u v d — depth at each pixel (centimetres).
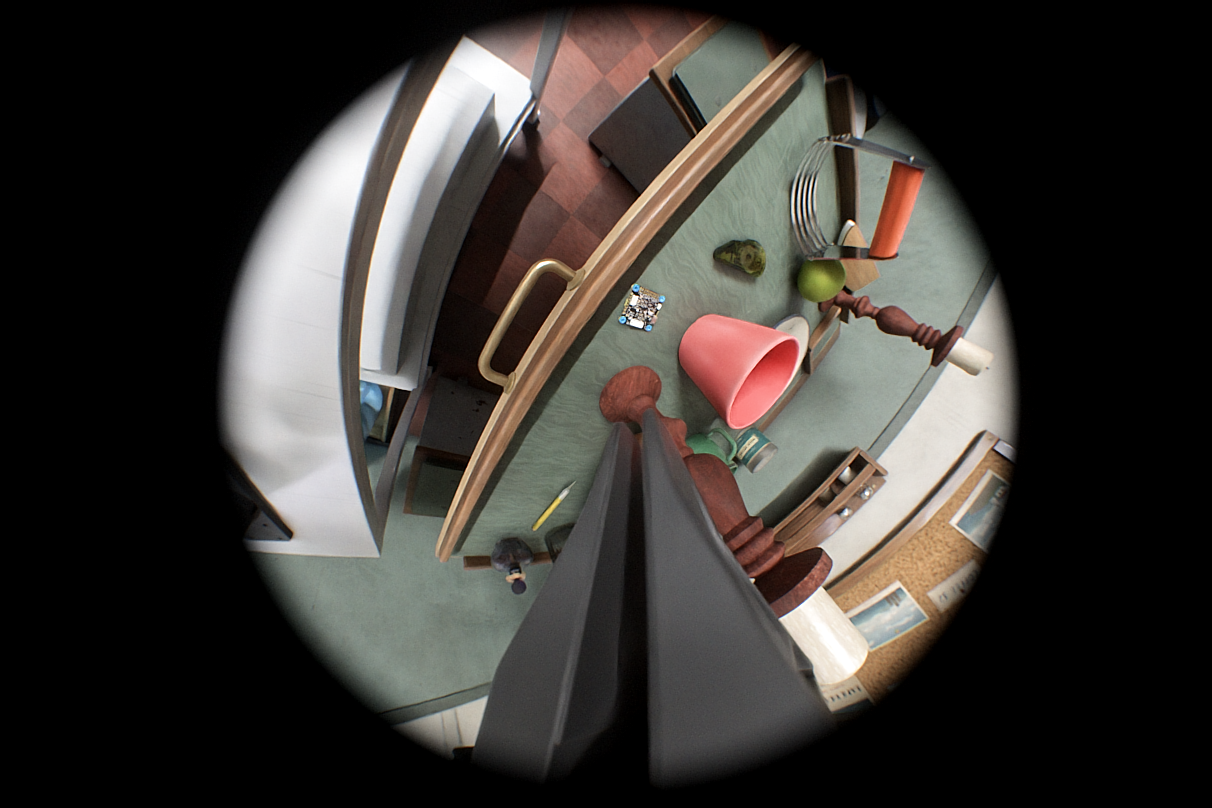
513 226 61.4
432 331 53.3
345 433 14.2
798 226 21.1
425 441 52.6
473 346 79.6
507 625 53.7
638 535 5.2
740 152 13.5
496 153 34.4
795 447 52.6
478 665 39.1
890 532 30.5
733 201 16.4
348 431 14.7
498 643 47.3
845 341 48.9
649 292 19.2
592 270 15.8
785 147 14.0
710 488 14.8
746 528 12.6
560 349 16.4
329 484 15.4
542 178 55.3
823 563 8.8
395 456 39.1
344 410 13.5
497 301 74.3
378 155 6.7
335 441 13.9
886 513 32.4
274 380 8.9
